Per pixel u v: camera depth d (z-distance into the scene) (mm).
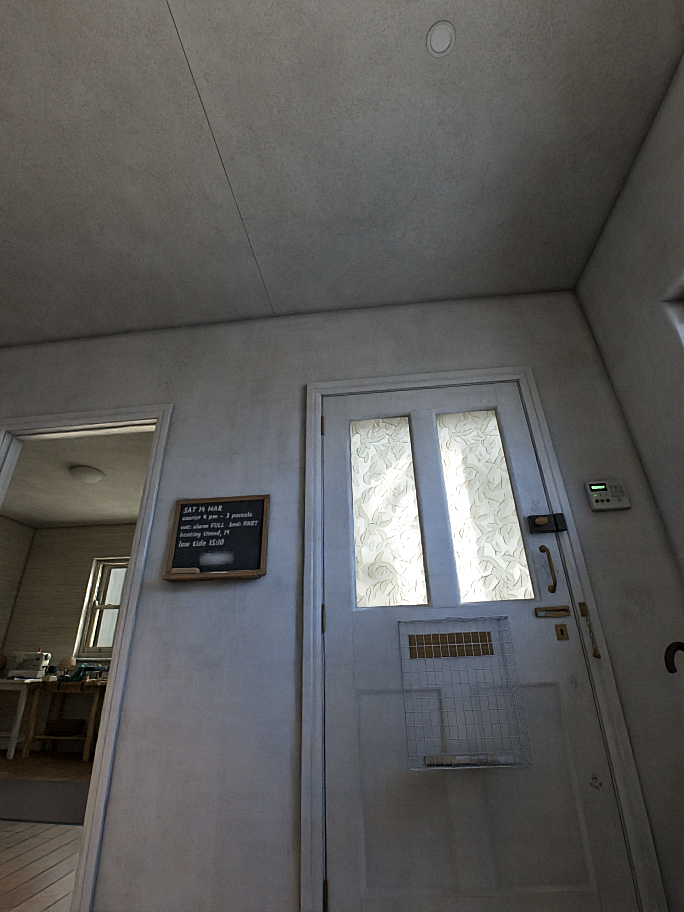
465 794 1280
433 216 1769
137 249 1863
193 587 1661
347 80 1324
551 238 1874
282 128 1447
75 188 1600
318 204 1708
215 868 1253
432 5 1158
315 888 1199
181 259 1921
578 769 1276
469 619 1370
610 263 1802
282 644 1534
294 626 1558
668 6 1149
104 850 1298
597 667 1384
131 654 1569
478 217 1777
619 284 1750
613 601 1482
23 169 1521
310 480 1798
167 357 2223
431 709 1405
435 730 1377
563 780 1278
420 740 1234
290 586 1626
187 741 1421
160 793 1358
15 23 1143
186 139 1465
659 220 1464
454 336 2089
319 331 2193
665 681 1354
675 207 1377
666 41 1226
